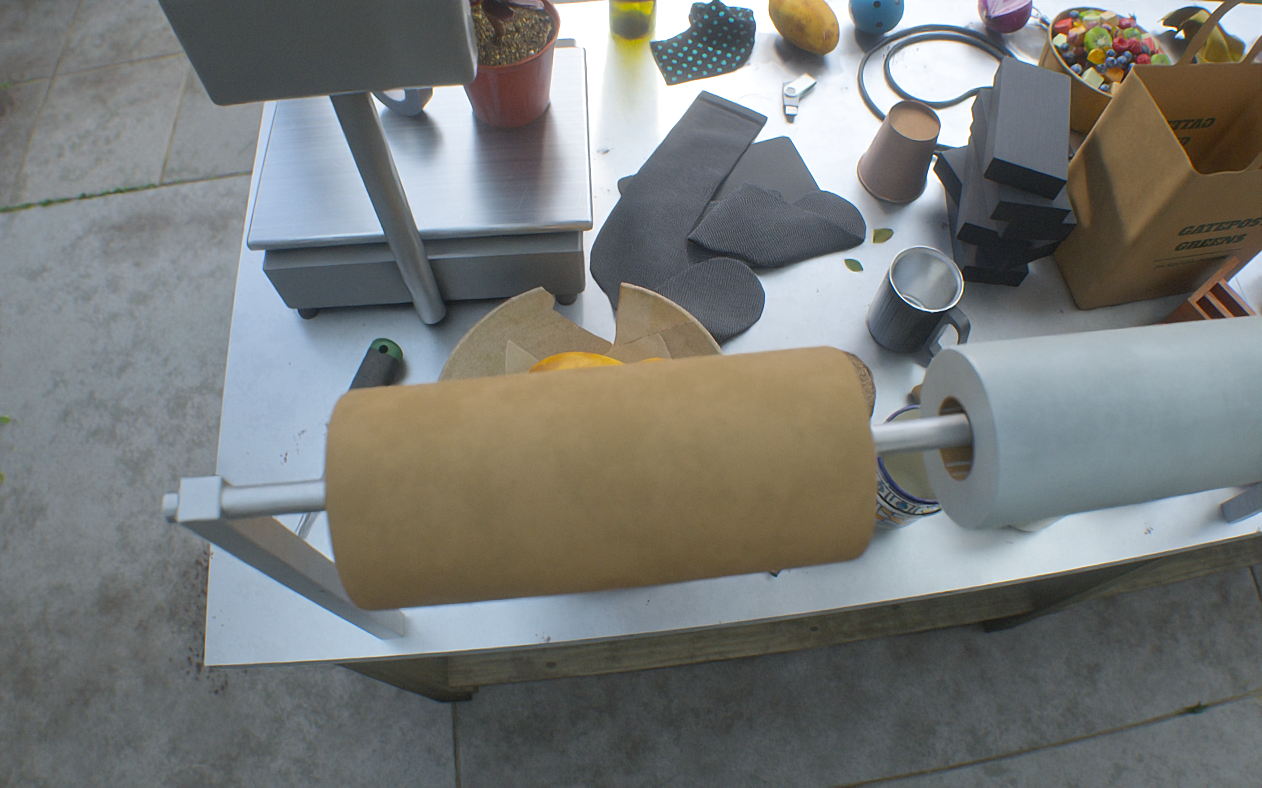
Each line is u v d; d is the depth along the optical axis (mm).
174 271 1871
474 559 341
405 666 1018
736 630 1325
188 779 1387
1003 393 363
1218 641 1516
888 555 717
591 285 833
